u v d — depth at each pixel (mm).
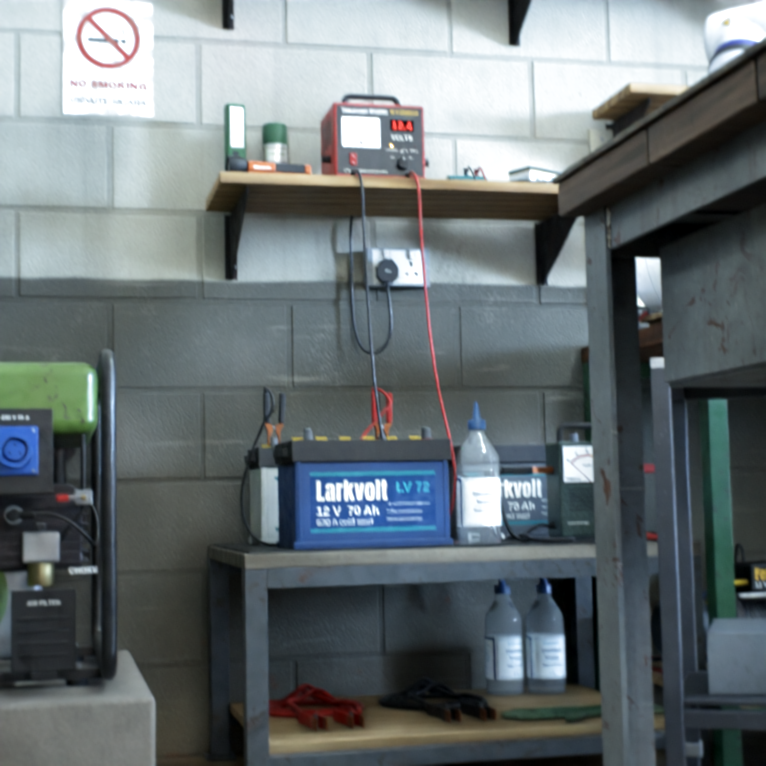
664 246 1274
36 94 3067
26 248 3031
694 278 1214
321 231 3188
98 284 3059
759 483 3382
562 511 2729
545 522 2956
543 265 3279
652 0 3436
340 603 3119
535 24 3358
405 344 3209
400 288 3216
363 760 2474
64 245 3050
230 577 3067
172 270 3100
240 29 3187
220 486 3081
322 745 2489
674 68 3436
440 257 3248
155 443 3056
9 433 2267
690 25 3454
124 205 3089
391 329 3144
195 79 3156
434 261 3244
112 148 3098
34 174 3050
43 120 3068
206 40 3170
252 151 3168
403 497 2585
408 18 3283
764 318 1094
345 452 2561
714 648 2250
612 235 1280
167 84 3137
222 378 3104
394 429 3184
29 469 2269
